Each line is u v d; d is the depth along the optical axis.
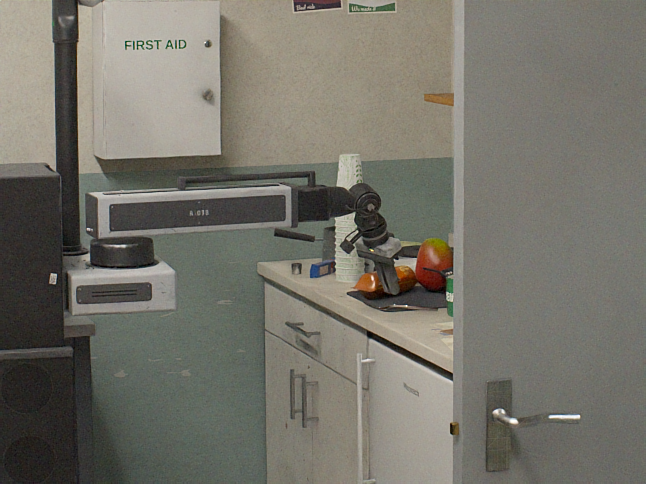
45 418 3.747
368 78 5.113
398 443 4.130
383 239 4.184
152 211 3.898
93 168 4.816
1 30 4.691
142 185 4.873
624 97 2.883
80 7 4.771
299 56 5.027
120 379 4.885
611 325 2.905
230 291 4.994
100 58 4.701
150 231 3.900
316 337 4.623
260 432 5.058
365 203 4.123
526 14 2.810
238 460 5.038
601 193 2.880
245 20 4.957
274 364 4.948
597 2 2.853
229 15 4.937
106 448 4.882
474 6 2.777
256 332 5.033
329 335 4.533
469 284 2.808
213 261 4.968
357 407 4.244
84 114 4.796
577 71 2.849
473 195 2.799
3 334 3.732
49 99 4.755
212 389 4.993
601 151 2.875
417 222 5.205
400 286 4.477
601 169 2.877
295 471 4.815
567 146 2.852
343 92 5.086
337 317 4.475
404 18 5.144
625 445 2.931
